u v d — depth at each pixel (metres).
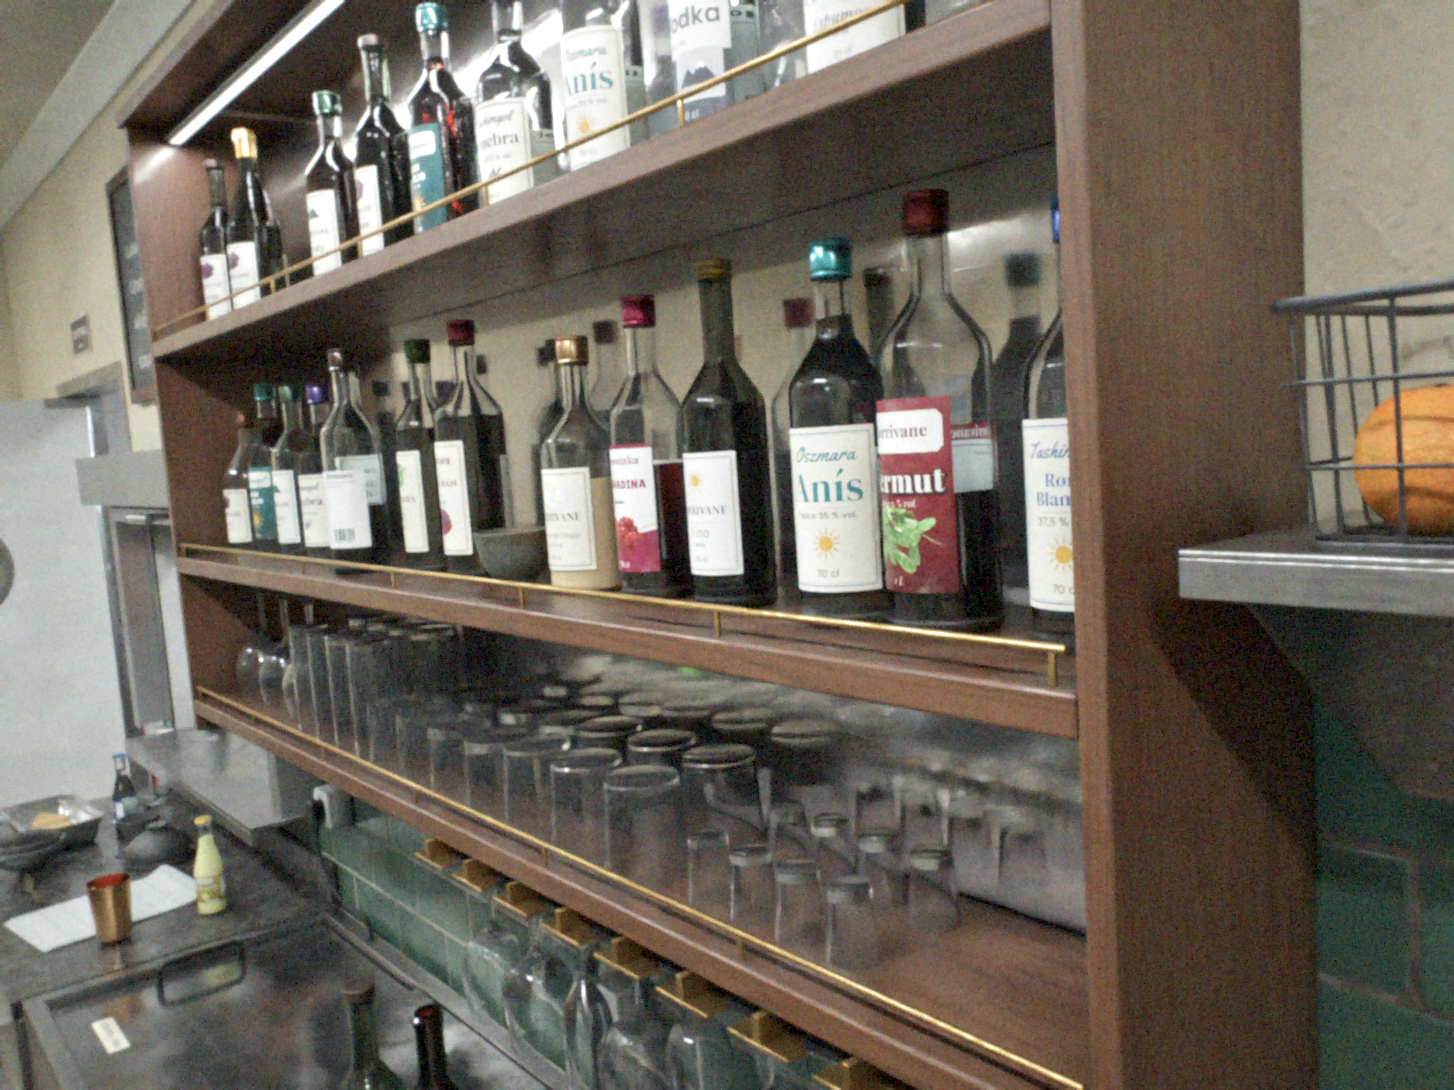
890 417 0.840
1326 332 0.542
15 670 3.874
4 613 3.848
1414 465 0.525
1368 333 0.636
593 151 1.103
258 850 2.704
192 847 2.686
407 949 2.114
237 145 1.923
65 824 2.874
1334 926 0.794
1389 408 0.553
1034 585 0.770
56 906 2.418
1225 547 0.605
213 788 2.651
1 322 4.527
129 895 2.240
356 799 2.225
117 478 2.788
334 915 2.291
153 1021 1.944
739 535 1.025
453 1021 1.839
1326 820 0.790
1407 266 0.711
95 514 4.002
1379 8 0.706
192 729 3.263
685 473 1.049
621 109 1.100
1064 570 0.744
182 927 2.282
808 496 0.900
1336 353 0.749
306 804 2.233
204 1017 1.946
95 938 2.257
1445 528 0.543
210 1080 1.713
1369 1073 0.787
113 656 4.054
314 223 1.640
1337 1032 0.801
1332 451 0.552
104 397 4.757
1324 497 0.766
